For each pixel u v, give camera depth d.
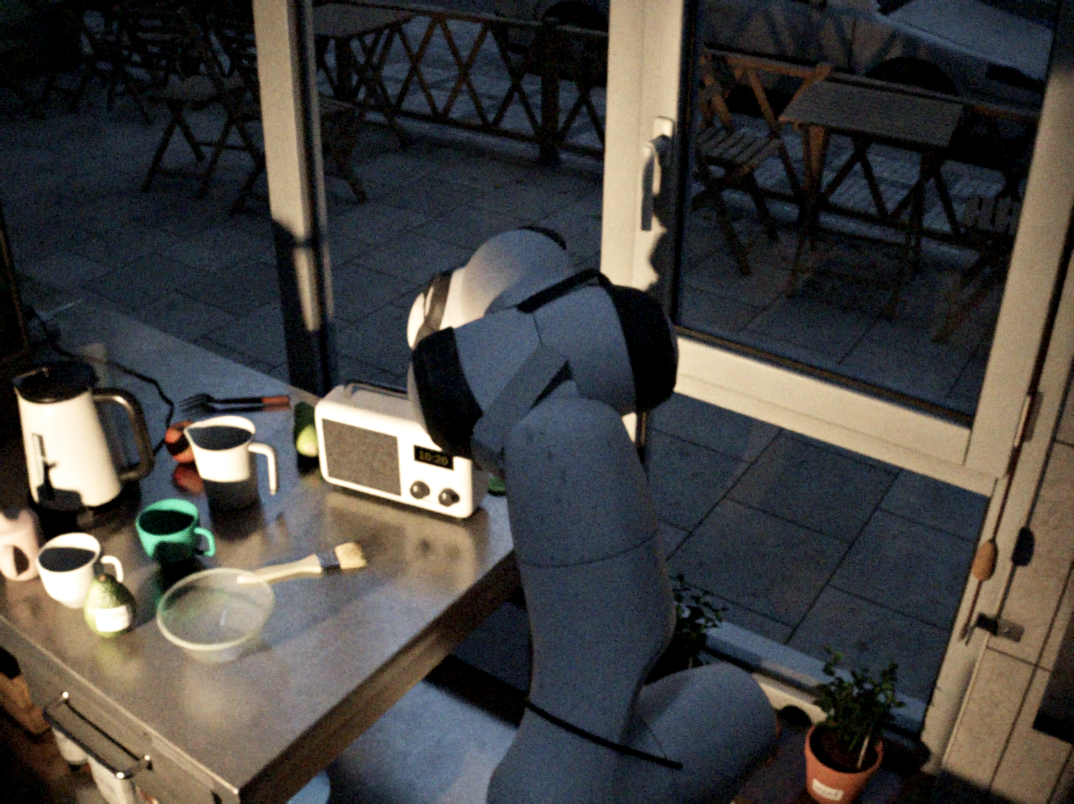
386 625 1.434
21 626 1.408
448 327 0.873
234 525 1.614
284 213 2.153
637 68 1.571
